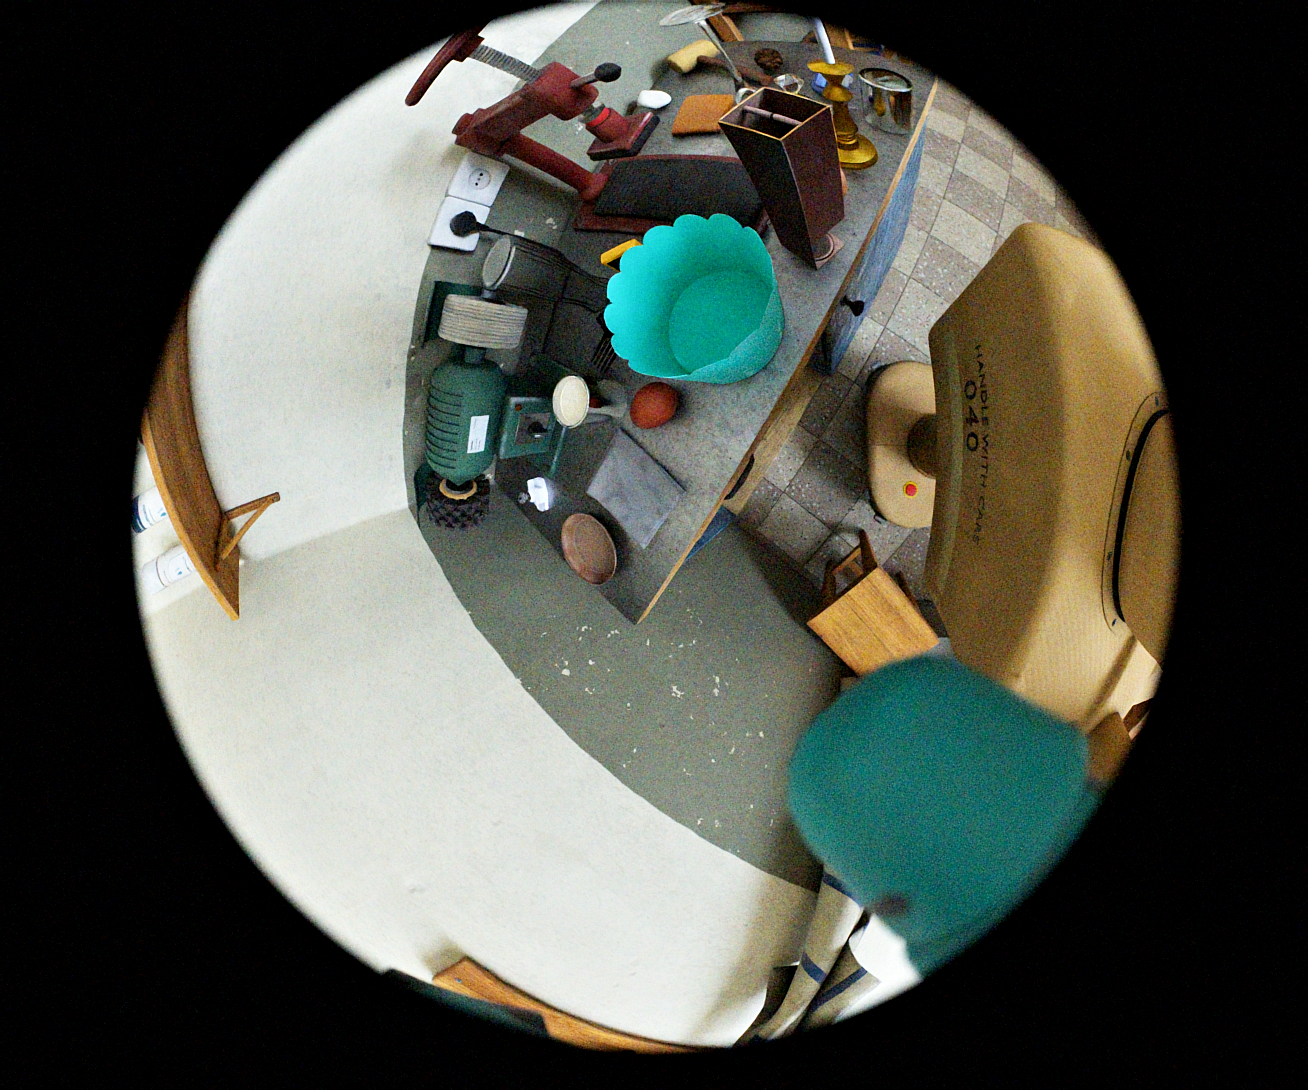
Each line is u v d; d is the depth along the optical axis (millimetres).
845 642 697
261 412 163
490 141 133
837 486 986
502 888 151
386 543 452
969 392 164
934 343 218
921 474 618
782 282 274
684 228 221
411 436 469
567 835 249
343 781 144
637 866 238
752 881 237
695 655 601
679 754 412
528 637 477
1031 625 81
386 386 363
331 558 352
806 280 258
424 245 248
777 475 1103
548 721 379
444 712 310
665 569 500
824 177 109
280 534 272
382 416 389
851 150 124
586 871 213
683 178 242
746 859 272
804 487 1058
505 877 166
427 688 321
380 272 222
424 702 303
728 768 414
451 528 466
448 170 167
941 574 251
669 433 425
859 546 883
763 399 340
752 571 960
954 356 176
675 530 467
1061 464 60
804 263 250
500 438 448
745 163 123
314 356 211
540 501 607
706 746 439
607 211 315
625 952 112
